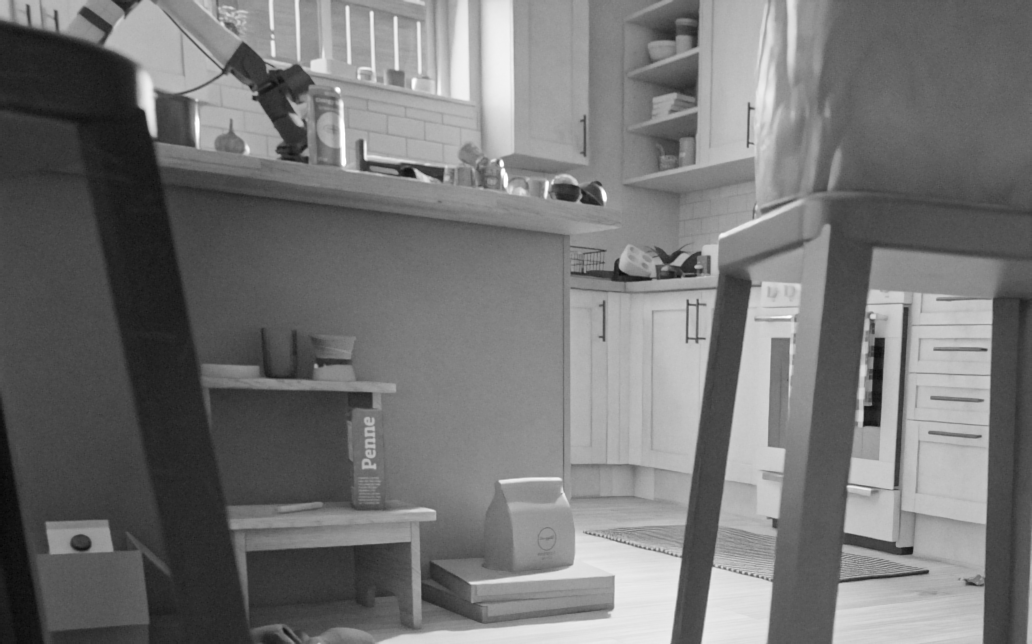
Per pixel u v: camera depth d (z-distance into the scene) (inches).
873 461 144.08
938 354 135.99
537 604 99.49
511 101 182.73
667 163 202.90
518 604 98.23
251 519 82.77
